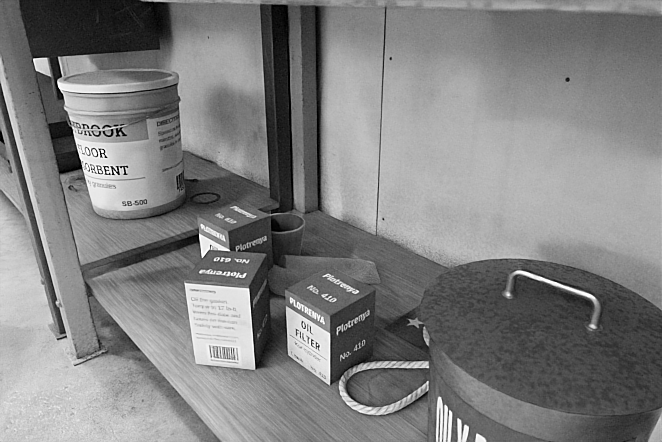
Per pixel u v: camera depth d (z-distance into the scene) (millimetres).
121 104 1246
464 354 483
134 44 1757
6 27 822
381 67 1162
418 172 1168
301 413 747
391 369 836
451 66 1026
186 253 1208
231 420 735
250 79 1565
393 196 1249
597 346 484
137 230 1324
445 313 543
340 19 1215
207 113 1826
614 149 839
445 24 1009
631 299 568
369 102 1221
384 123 1204
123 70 1471
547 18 860
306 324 798
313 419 737
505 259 657
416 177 1177
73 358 1089
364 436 709
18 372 1056
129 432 913
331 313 751
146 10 1750
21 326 1202
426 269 1140
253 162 1686
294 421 733
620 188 849
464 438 520
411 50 1088
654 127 786
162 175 1378
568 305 546
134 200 1361
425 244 1214
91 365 1077
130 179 1333
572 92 864
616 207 863
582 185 895
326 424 728
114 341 1152
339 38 1235
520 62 917
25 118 881
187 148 2026
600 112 839
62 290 1018
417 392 772
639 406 425
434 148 1115
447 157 1096
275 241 1109
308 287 817
